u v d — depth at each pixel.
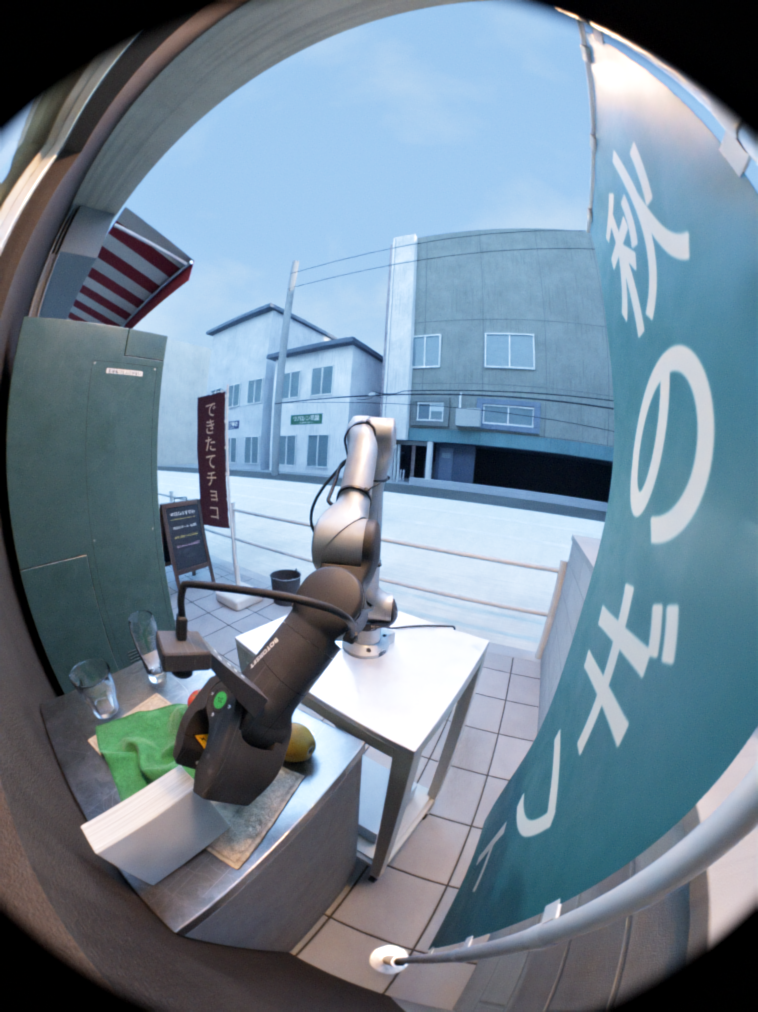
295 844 0.258
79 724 0.288
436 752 1.237
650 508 0.194
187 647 0.177
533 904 0.089
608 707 0.188
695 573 0.114
